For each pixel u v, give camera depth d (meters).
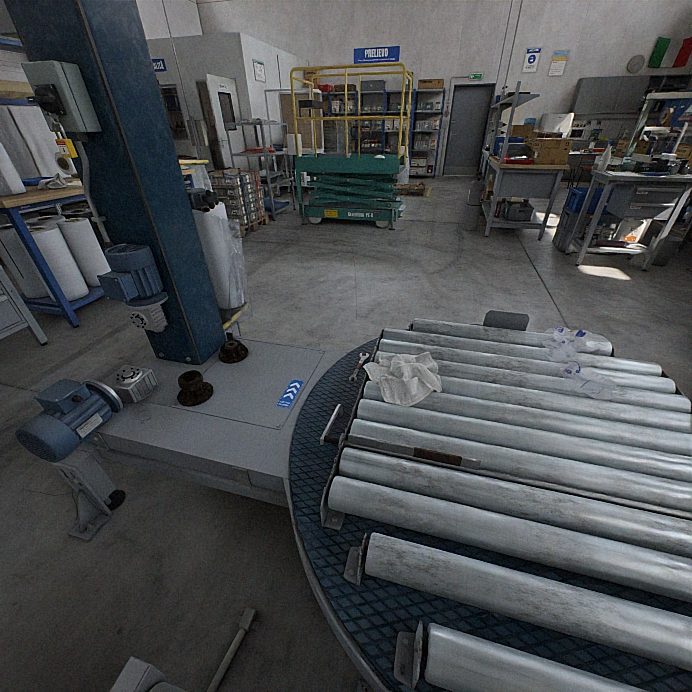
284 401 1.224
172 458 1.073
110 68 0.878
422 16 7.711
